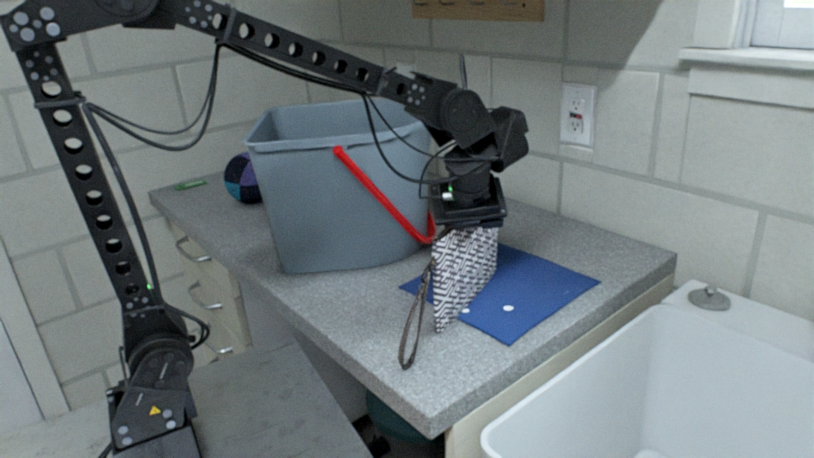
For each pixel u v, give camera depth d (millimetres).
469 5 1260
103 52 1427
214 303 1537
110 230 568
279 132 1227
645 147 1053
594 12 1047
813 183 851
